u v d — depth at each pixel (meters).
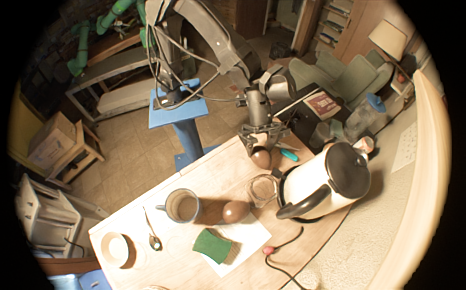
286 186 0.385
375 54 0.963
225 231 0.376
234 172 0.458
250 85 0.315
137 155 1.458
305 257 0.335
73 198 0.873
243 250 0.351
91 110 1.757
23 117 0.667
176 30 0.318
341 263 0.233
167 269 0.317
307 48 2.562
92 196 1.209
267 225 0.384
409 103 0.449
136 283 0.284
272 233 0.373
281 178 0.427
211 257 0.319
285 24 3.370
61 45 2.177
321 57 1.513
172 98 0.556
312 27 1.956
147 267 0.313
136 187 1.297
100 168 1.366
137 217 0.380
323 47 2.575
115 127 1.633
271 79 0.295
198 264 0.330
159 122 0.543
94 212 1.095
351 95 0.994
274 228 0.380
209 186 0.436
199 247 0.330
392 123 0.591
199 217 0.358
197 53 2.435
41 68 1.862
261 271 0.323
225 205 0.374
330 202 0.246
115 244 0.329
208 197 0.420
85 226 0.733
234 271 0.324
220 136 1.583
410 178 0.219
